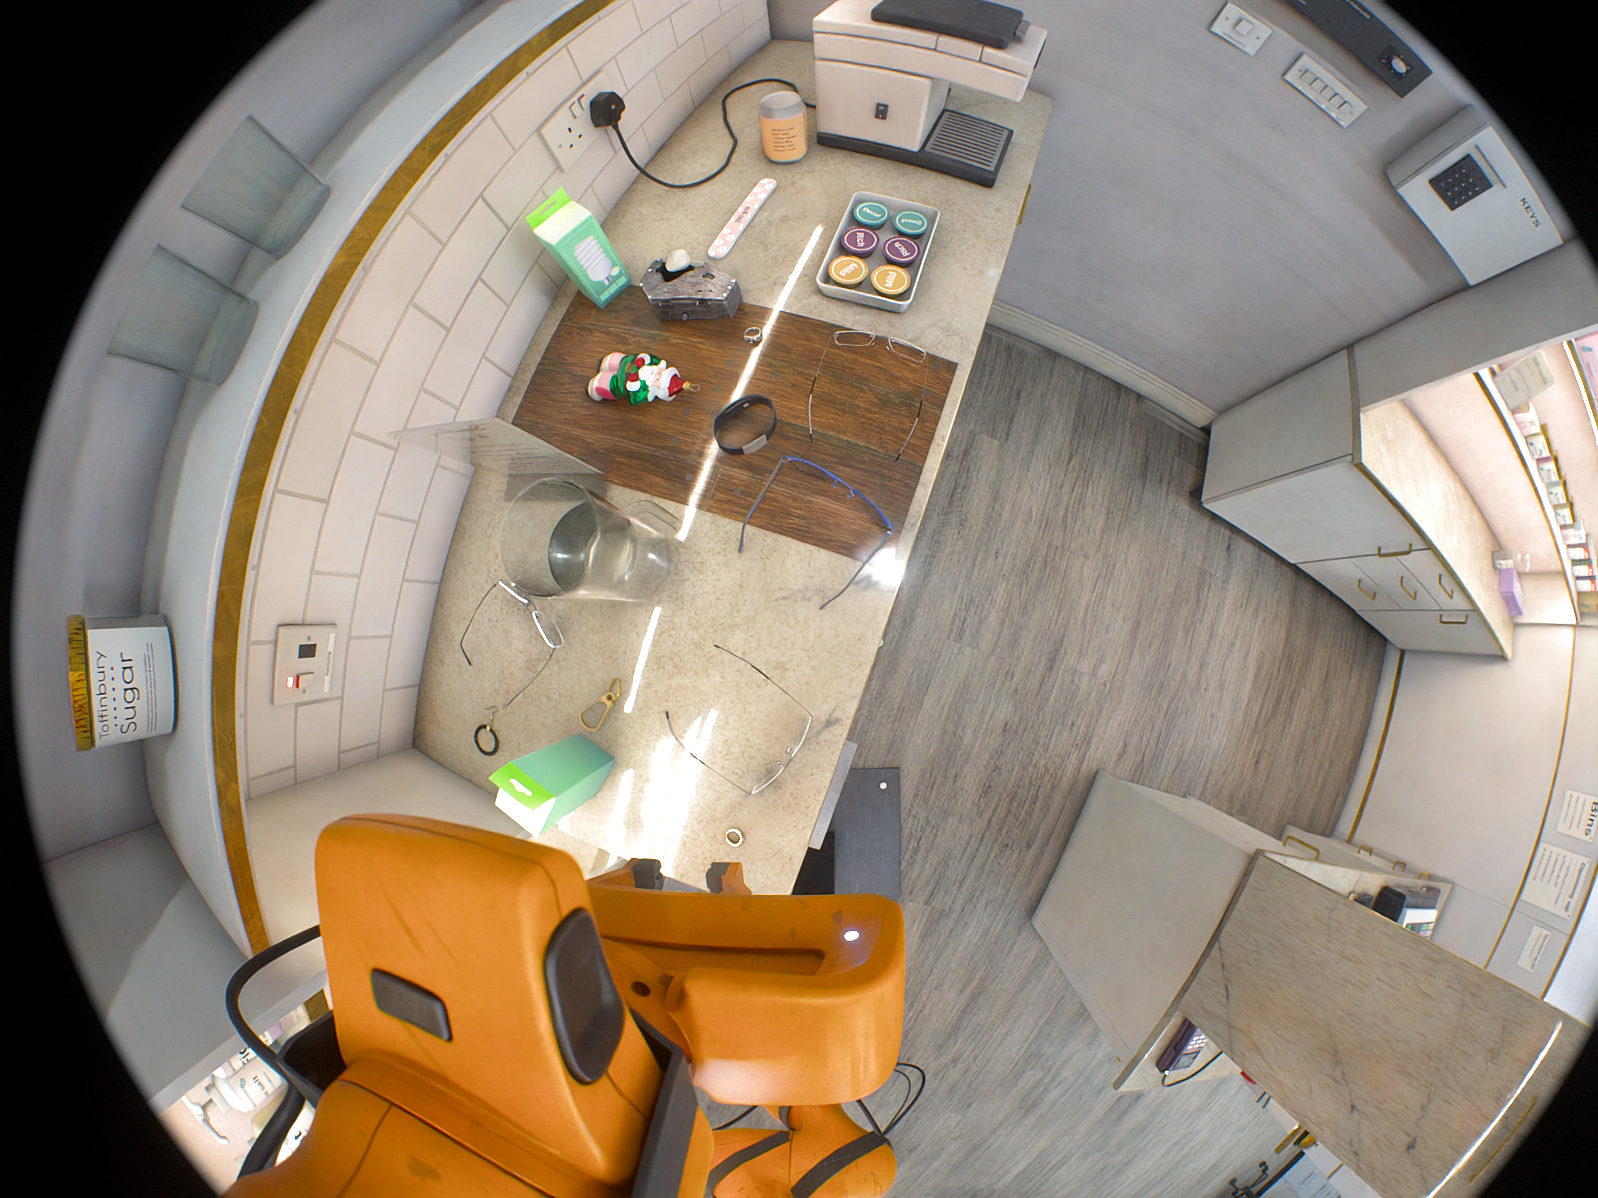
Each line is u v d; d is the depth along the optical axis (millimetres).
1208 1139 1649
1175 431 1453
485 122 234
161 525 107
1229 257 727
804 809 568
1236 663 1493
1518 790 601
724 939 150
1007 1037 1539
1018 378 1437
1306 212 468
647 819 565
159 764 114
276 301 106
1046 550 1462
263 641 269
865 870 1480
